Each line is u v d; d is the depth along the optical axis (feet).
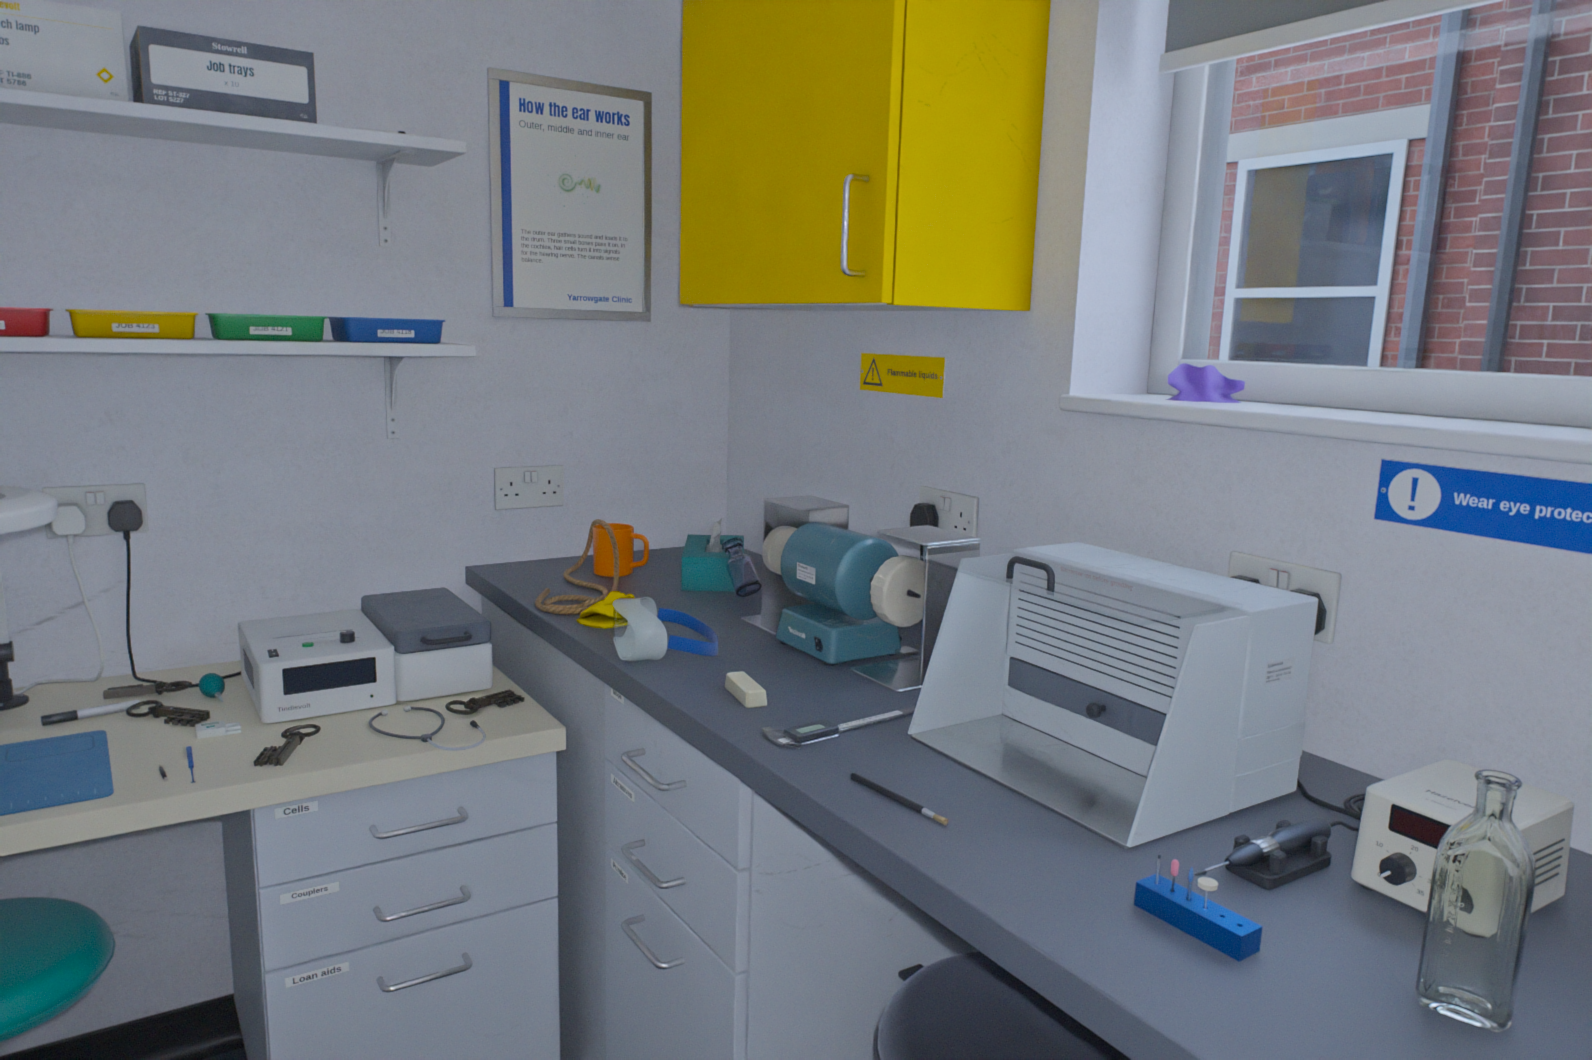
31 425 5.819
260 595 6.570
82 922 5.254
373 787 5.219
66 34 5.146
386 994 5.431
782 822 4.504
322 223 6.407
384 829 5.283
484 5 6.683
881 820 3.604
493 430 7.161
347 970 5.302
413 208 6.663
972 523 5.861
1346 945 2.934
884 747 4.238
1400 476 3.944
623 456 7.689
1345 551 4.148
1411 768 3.998
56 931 5.169
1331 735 4.252
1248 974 2.786
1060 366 5.291
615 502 7.716
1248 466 4.469
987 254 5.211
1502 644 3.705
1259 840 3.282
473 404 7.062
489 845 5.592
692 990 4.882
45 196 5.685
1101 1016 2.701
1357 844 3.241
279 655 5.594
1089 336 5.258
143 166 5.891
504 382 7.146
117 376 5.990
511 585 6.667
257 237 6.239
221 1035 6.874
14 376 5.744
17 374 5.749
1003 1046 3.913
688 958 4.892
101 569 6.105
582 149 7.135
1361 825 3.227
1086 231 5.129
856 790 3.834
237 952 6.310
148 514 6.182
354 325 5.967
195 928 6.694
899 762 4.095
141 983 6.583
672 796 4.905
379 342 6.074
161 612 6.301
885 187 4.851
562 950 6.388
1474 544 3.756
